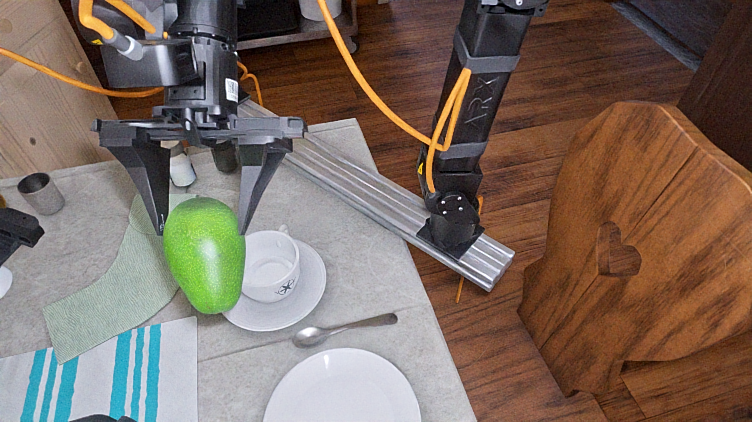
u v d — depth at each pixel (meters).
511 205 1.749
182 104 0.371
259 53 2.409
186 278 0.373
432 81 2.255
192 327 0.610
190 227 0.375
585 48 2.447
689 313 0.580
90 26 0.254
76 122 1.369
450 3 2.759
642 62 2.364
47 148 1.279
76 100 1.359
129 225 0.715
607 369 0.730
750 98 1.543
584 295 0.755
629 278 0.663
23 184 0.714
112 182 0.778
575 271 0.768
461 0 2.783
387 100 2.158
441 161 0.528
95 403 0.548
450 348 0.902
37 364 0.578
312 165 0.761
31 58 1.195
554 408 0.831
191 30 0.372
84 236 0.706
